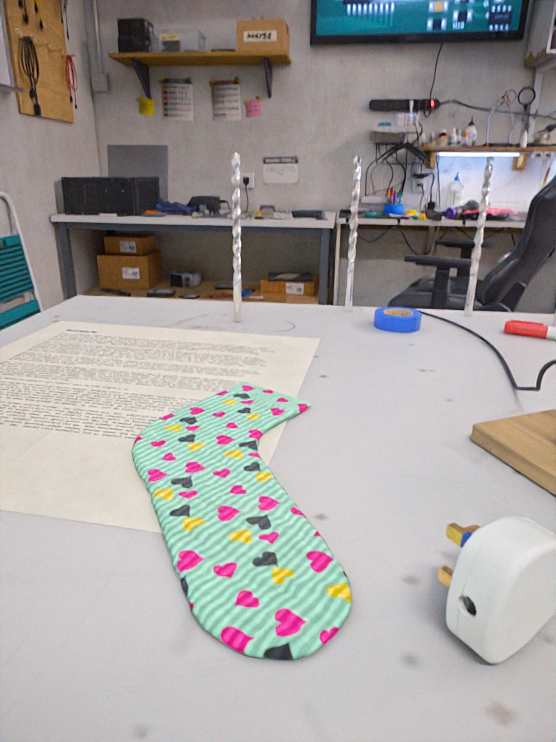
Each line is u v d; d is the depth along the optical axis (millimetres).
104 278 3181
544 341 613
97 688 198
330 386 478
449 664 209
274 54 2747
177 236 3408
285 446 373
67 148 2927
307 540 271
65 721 186
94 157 3246
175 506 296
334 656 212
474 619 200
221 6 2936
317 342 599
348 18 2838
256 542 269
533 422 381
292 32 2937
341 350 574
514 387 470
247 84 3054
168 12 2978
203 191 3291
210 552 261
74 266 3075
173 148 3226
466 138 2913
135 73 3108
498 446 357
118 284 3189
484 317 712
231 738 181
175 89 3109
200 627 224
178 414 408
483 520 296
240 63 2978
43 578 250
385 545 275
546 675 205
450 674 205
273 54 2747
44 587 245
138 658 210
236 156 612
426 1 2756
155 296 3020
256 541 270
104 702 192
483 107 2947
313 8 2846
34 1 2436
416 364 535
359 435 390
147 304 761
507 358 555
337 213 3237
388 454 364
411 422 411
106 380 485
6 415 414
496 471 345
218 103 3107
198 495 307
